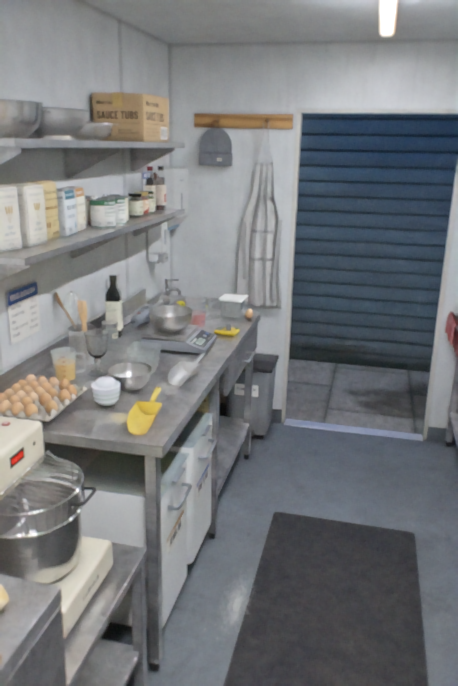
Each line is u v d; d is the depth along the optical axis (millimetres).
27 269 2376
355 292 5179
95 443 1974
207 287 4051
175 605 2532
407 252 4991
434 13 2718
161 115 2908
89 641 1615
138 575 1975
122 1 2597
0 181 2160
